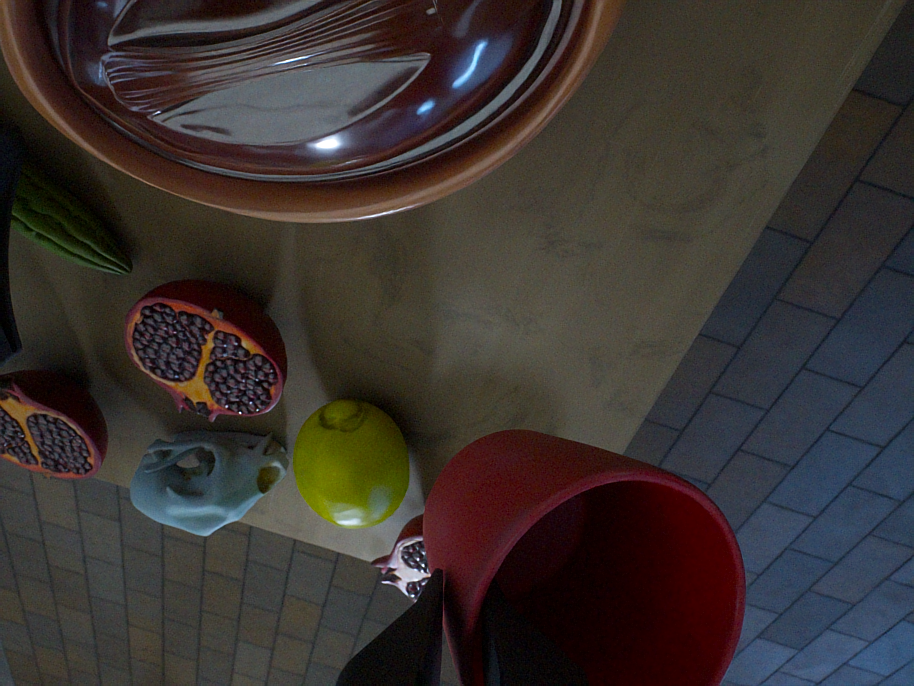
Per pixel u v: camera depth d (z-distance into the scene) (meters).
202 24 0.275
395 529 0.625
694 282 0.429
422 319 0.479
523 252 0.435
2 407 0.529
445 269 0.451
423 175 0.319
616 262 0.429
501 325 0.471
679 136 0.377
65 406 0.527
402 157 0.320
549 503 0.241
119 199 0.458
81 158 0.444
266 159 0.304
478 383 0.506
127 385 0.566
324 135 0.288
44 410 0.523
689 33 0.346
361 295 0.475
